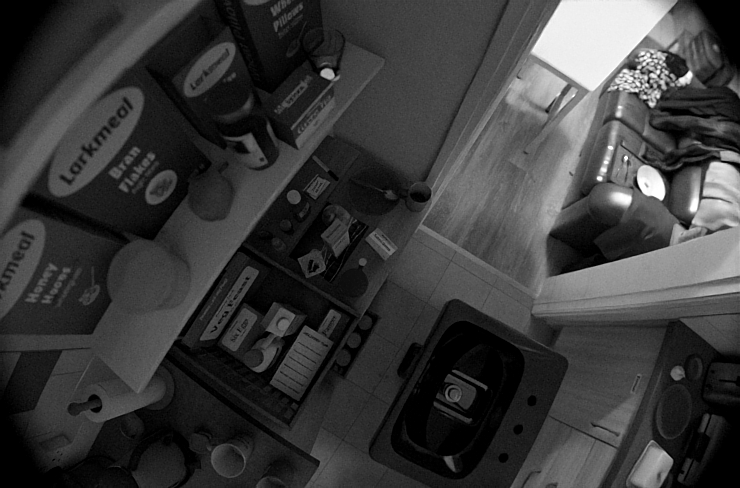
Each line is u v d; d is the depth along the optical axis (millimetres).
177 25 395
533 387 882
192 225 524
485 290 1788
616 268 1208
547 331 1741
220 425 750
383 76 769
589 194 1455
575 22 1095
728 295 622
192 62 383
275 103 506
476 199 1927
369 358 1670
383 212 1069
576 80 1339
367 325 1541
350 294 895
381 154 1150
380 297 1754
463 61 595
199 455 725
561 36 1193
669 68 1555
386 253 1006
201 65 400
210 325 774
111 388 564
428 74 681
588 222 1498
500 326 926
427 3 515
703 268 750
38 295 330
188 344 731
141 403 647
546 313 1611
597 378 1134
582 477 885
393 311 1738
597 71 1221
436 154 954
